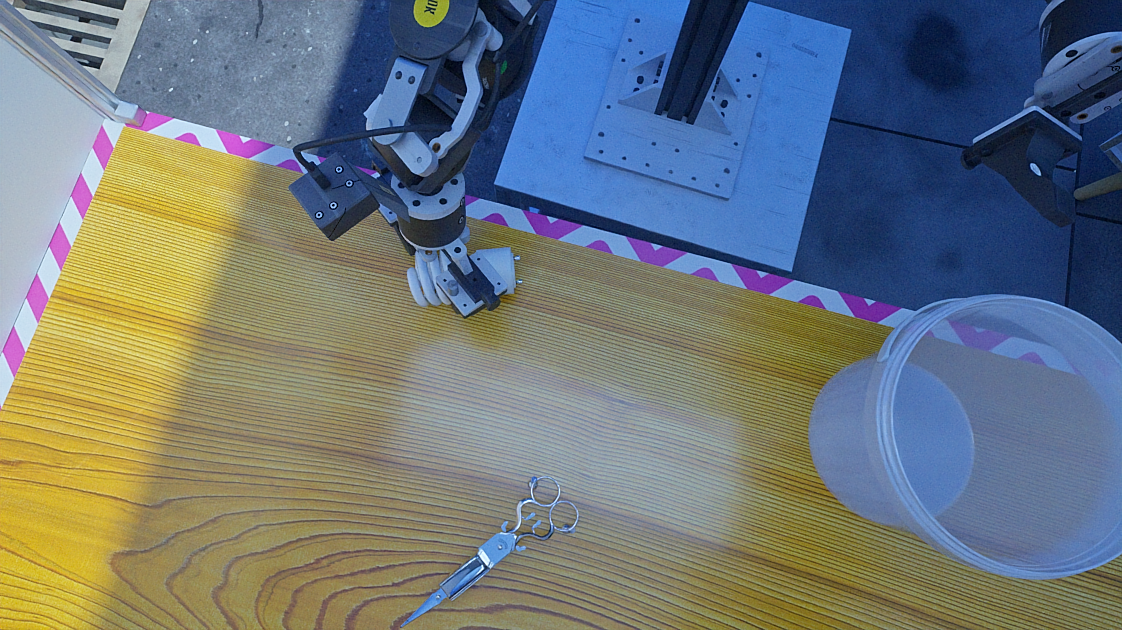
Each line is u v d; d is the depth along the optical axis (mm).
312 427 669
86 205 711
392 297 696
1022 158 452
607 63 1057
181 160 721
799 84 1055
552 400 678
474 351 686
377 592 640
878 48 1598
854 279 1487
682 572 647
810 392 683
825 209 1518
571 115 1039
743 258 1000
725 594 644
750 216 1011
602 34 1067
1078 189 1516
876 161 1542
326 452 664
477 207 717
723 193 1007
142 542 645
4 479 655
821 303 702
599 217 1015
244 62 1566
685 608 641
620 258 708
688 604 642
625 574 646
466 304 582
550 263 705
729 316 697
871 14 1616
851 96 1573
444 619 636
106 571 640
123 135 726
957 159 1546
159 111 1539
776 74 1058
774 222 1010
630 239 713
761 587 646
